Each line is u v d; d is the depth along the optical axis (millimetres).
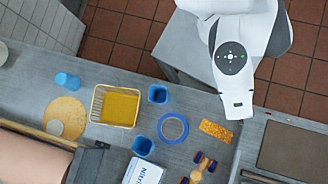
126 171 1229
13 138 1225
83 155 1131
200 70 1445
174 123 1298
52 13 1997
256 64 2048
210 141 1264
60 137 1231
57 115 1377
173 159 1274
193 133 1280
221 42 762
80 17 2447
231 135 1242
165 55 1481
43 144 1225
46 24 1969
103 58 2362
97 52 2377
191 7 1129
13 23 1702
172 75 1845
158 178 1206
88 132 1346
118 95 1349
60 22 2102
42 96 1405
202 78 1437
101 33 2398
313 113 2077
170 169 1270
